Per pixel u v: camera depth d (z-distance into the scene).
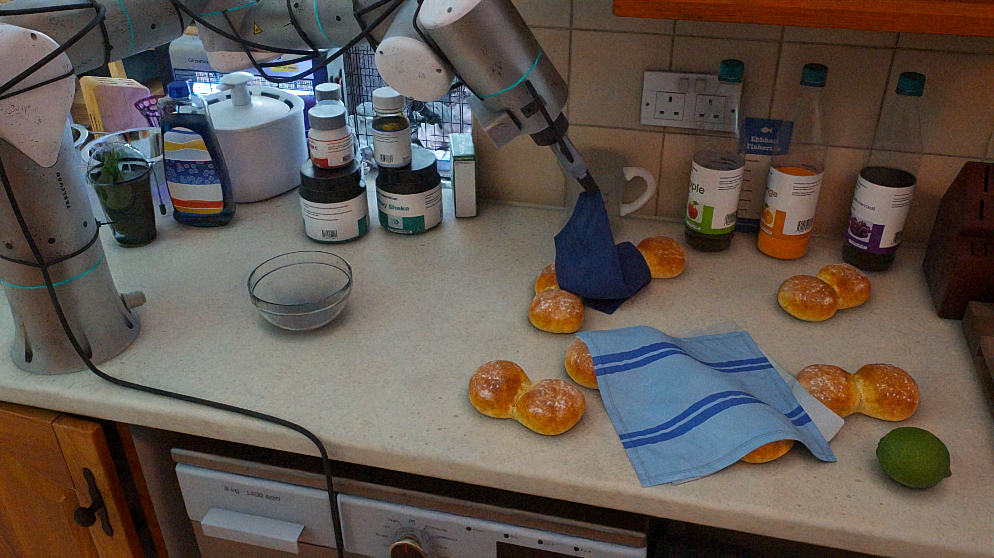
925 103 1.238
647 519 0.972
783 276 1.280
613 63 1.318
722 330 1.164
